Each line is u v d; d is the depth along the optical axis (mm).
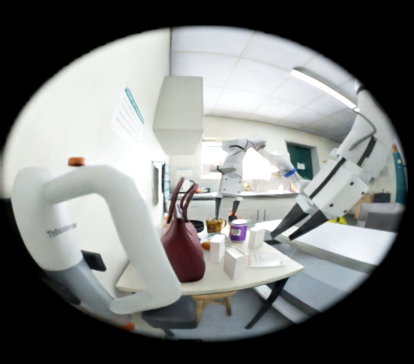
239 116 2082
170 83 795
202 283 257
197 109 819
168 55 632
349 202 123
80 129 176
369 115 65
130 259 75
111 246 282
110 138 304
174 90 799
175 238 272
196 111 818
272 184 2223
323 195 137
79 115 158
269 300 285
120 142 372
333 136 2294
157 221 992
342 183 113
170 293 77
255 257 365
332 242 374
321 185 145
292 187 1898
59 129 122
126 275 259
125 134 397
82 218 196
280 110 1696
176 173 2023
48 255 52
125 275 257
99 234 243
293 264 297
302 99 1251
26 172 54
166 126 792
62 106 106
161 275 77
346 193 115
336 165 127
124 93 299
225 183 450
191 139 1023
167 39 375
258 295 656
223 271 315
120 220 74
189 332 273
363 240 281
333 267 734
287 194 1589
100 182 73
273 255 366
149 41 213
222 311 507
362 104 68
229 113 1991
